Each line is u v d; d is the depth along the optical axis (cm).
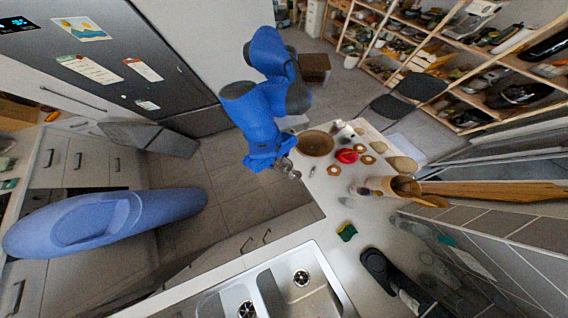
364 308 59.2
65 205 70.9
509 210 46.7
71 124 121.2
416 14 180.2
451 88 177.2
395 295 59.5
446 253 59.7
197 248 139.2
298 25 363.6
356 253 68.2
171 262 122.2
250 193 163.6
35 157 99.2
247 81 22.0
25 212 84.5
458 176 168.1
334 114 218.1
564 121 124.1
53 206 69.8
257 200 159.7
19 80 84.0
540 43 123.2
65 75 80.8
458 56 182.5
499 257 40.5
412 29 190.7
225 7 77.8
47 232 62.6
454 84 168.6
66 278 84.2
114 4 64.0
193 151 187.2
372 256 65.7
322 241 70.7
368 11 222.6
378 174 86.6
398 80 222.5
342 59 287.6
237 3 78.1
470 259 48.8
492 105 155.4
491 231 40.9
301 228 74.4
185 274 78.7
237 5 78.9
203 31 84.2
